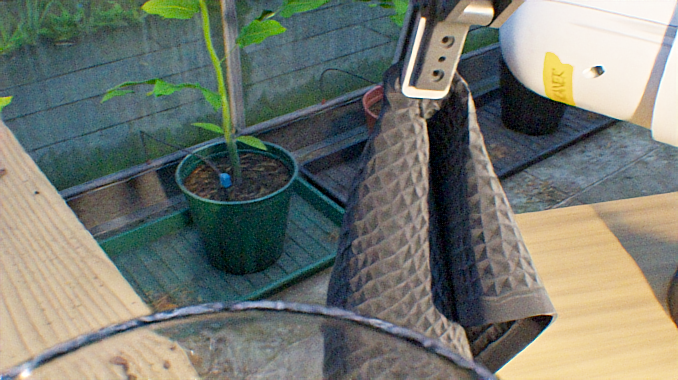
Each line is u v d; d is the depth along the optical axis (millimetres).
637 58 411
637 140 2032
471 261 304
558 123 2043
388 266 323
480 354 373
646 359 460
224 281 1495
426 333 331
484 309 299
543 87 474
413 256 326
